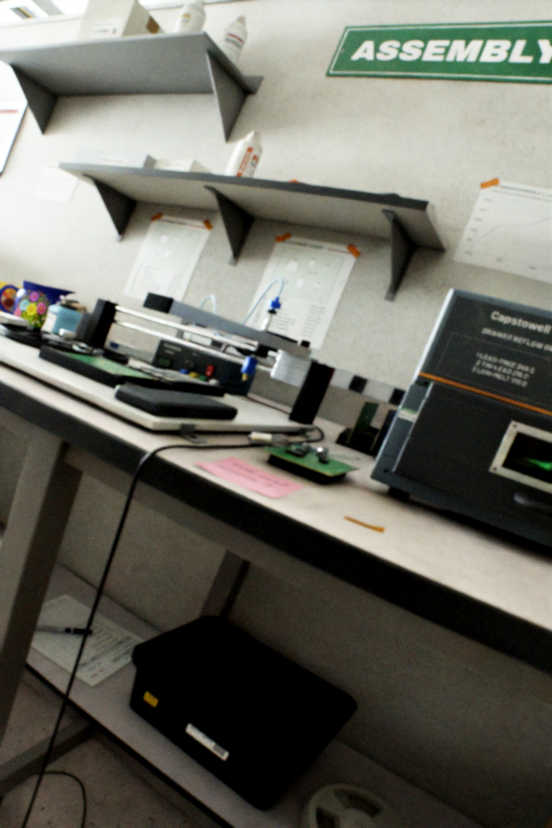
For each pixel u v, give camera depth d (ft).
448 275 3.497
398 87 3.695
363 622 3.654
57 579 4.282
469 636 1.017
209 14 4.563
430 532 1.448
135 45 3.940
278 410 3.454
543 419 1.456
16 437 5.435
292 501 1.346
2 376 1.764
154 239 4.679
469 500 1.541
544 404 1.526
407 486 1.705
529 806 3.076
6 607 1.921
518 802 3.106
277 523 1.220
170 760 2.731
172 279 4.556
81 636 3.605
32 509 1.860
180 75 4.270
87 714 2.890
